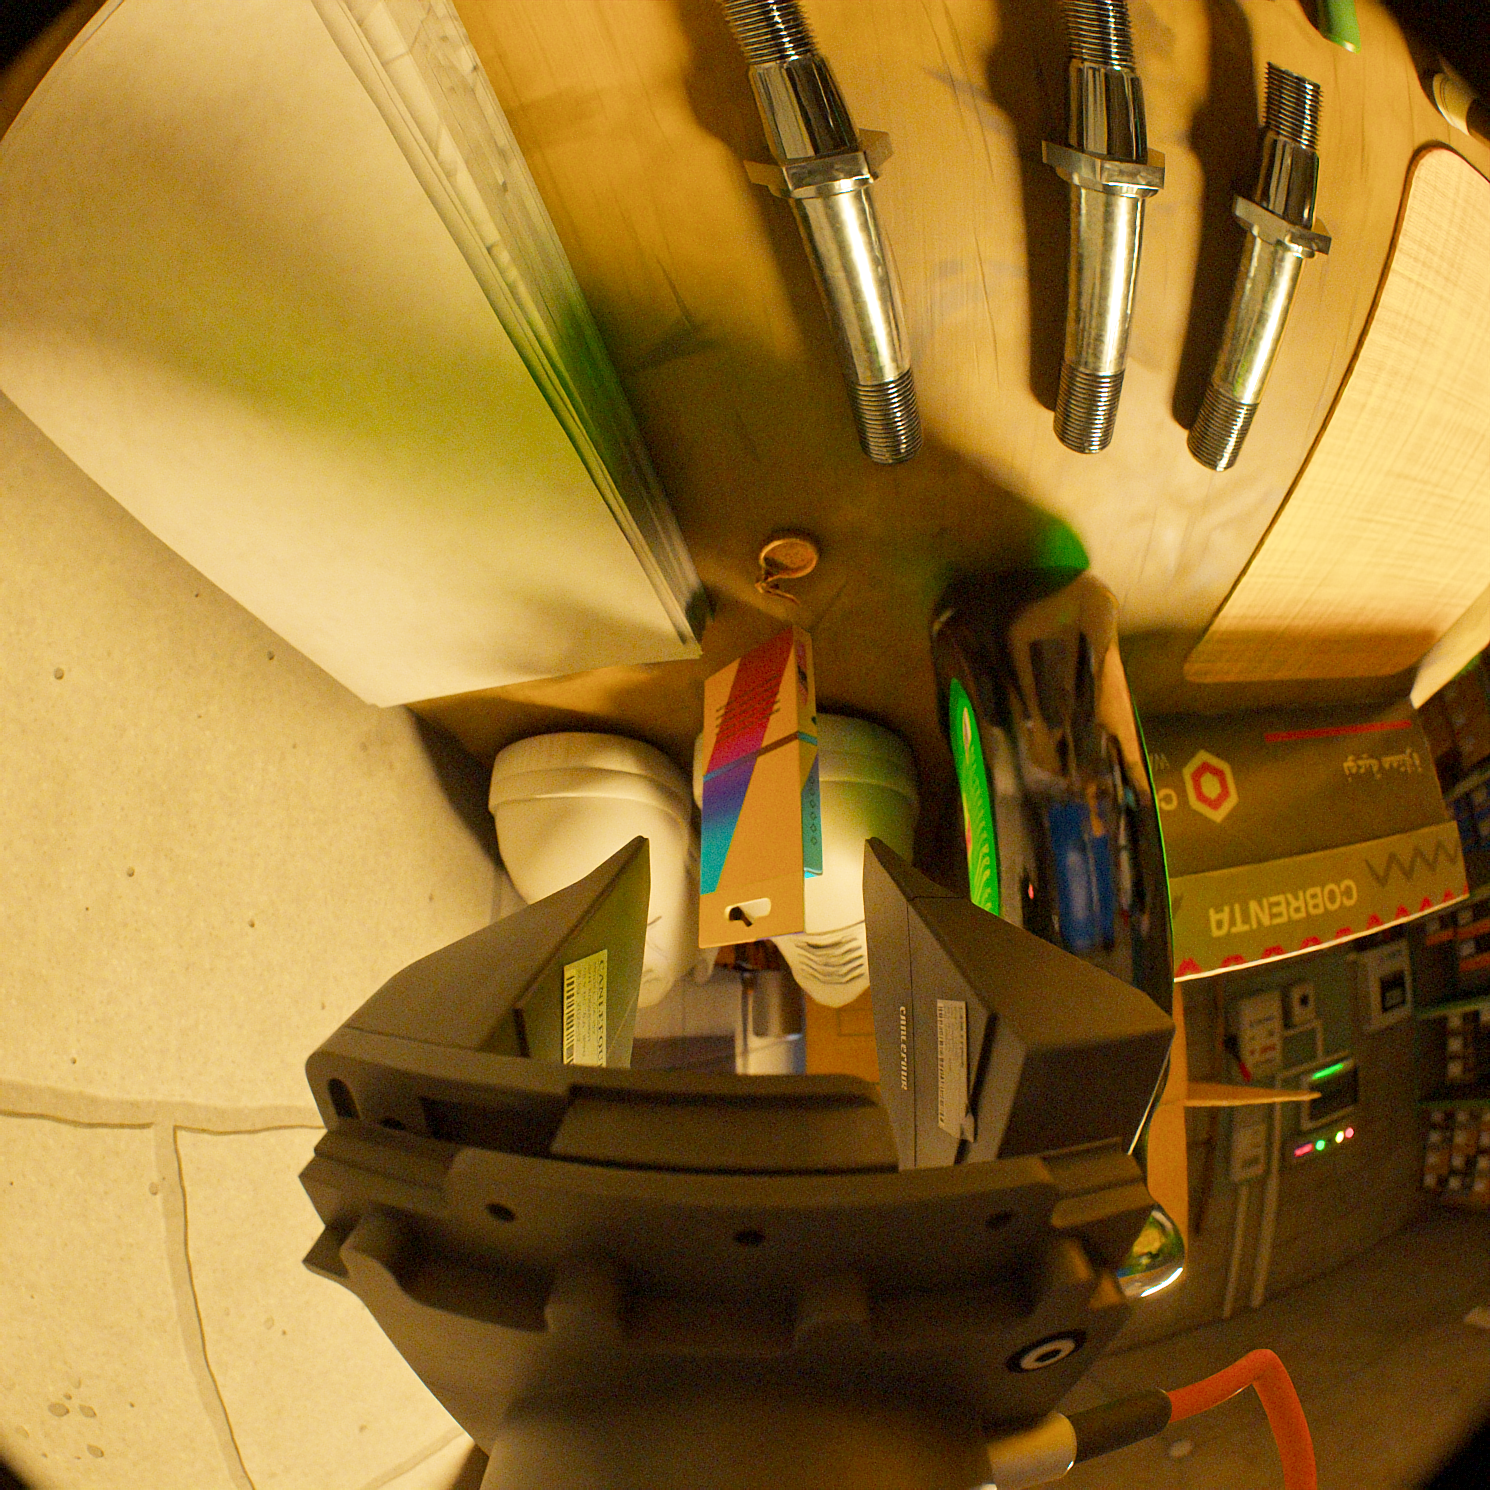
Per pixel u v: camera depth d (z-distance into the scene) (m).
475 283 0.084
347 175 0.057
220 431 0.101
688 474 0.159
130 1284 0.080
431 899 0.295
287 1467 0.084
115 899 0.126
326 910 0.222
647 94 0.066
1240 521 0.151
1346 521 0.134
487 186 0.072
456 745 0.330
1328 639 0.196
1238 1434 0.577
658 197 0.087
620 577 0.166
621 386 0.131
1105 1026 0.057
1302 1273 1.239
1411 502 0.114
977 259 0.095
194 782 0.163
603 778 0.279
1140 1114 0.057
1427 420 0.083
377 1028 0.058
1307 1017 1.673
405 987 0.067
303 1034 0.197
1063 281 0.096
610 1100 0.053
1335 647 0.200
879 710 0.283
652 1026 0.598
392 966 0.258
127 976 0.125
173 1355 0.078
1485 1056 0.974
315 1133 0.188
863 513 0.171
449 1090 0.052
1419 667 0.203
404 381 0.102
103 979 0.116
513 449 0.123
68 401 0.075
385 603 0.171
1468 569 0.126
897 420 0.123
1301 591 0.172
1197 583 0.183
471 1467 0.177
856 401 0.121
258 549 0.141
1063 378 0.111
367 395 0.103
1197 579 0.181
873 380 0.113
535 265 0.092
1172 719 0.273
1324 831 0.228
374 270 0.077
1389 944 1.614
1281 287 0.065
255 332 0.082
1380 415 0.092
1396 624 0.174
